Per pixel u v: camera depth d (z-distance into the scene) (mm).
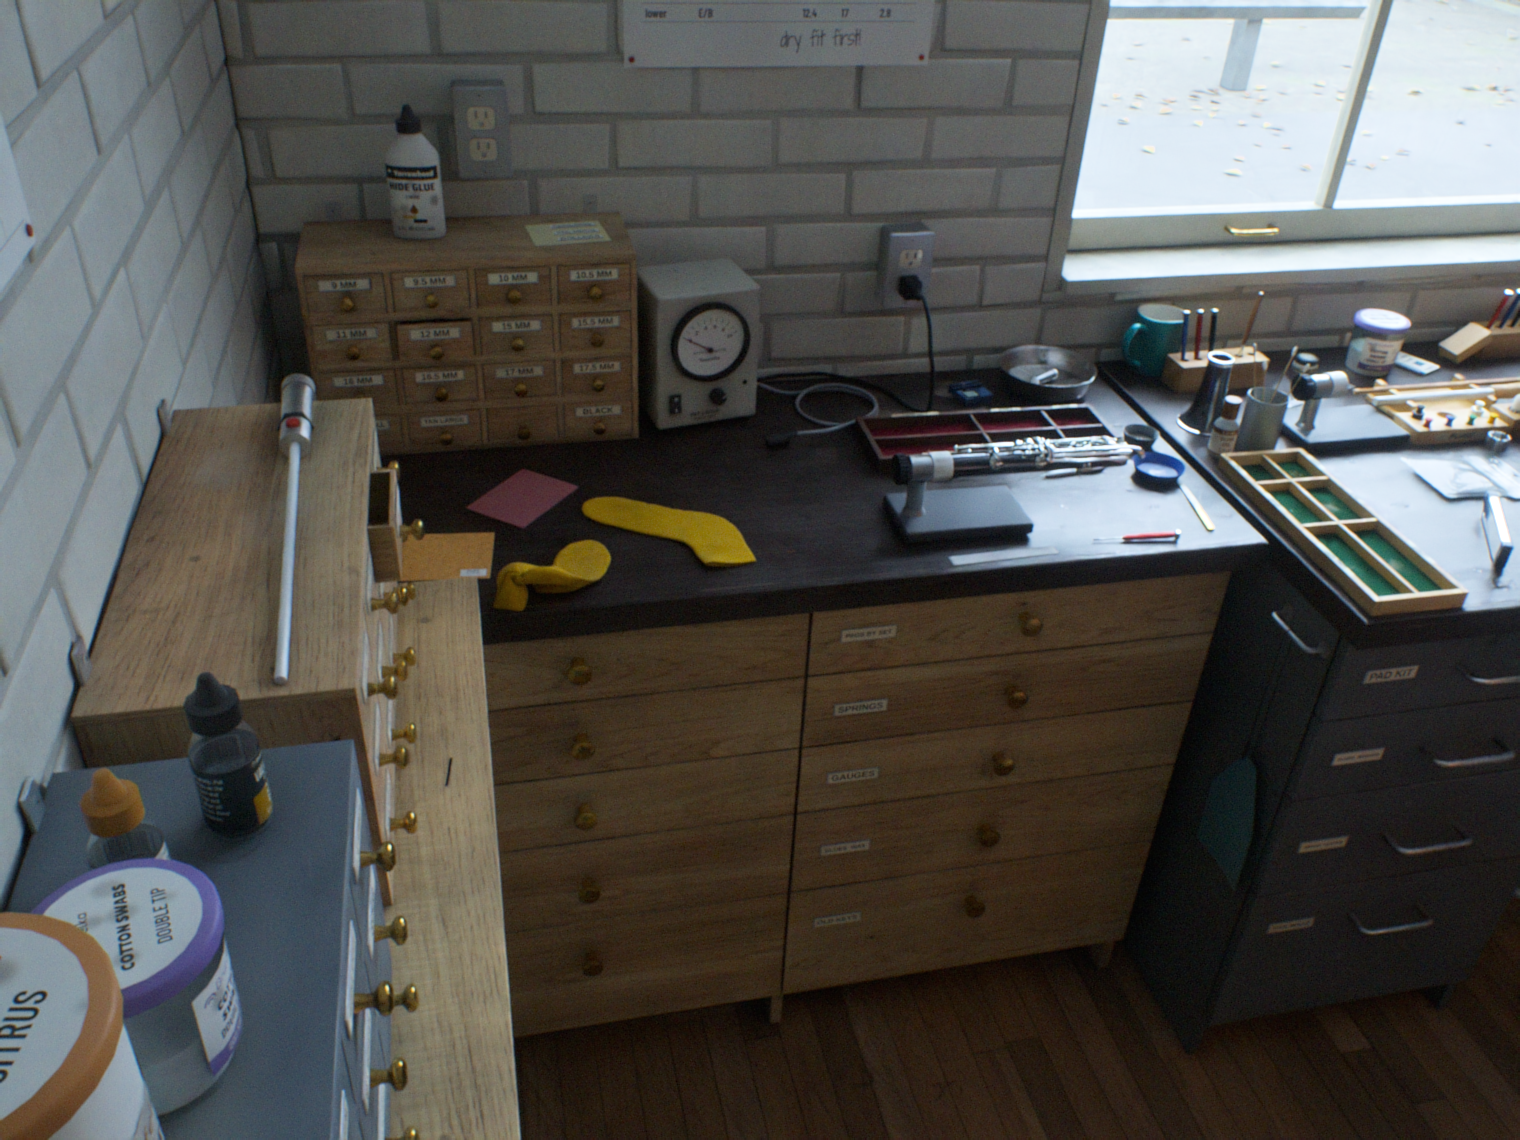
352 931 679
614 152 1742
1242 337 2135
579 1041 1995
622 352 1718
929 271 1889
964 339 2019
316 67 1602
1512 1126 1936
